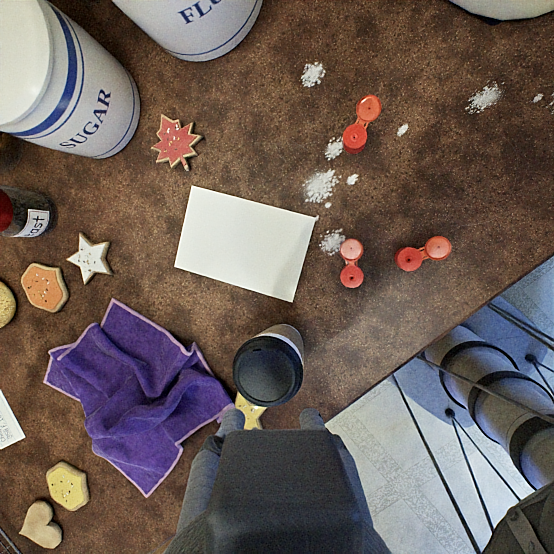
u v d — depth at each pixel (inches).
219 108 15.12
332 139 14.36
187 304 16.50
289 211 14.98
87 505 19.03
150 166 16.05
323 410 15.81
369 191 14.32
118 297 17.18
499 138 13.19
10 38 10.63
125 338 17.26
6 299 17.66
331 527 2.55
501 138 13.18
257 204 15.22
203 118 15.31
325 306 15.24
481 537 51.00
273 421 16.35
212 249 15.86
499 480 49.56
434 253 13.33
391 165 14.04
